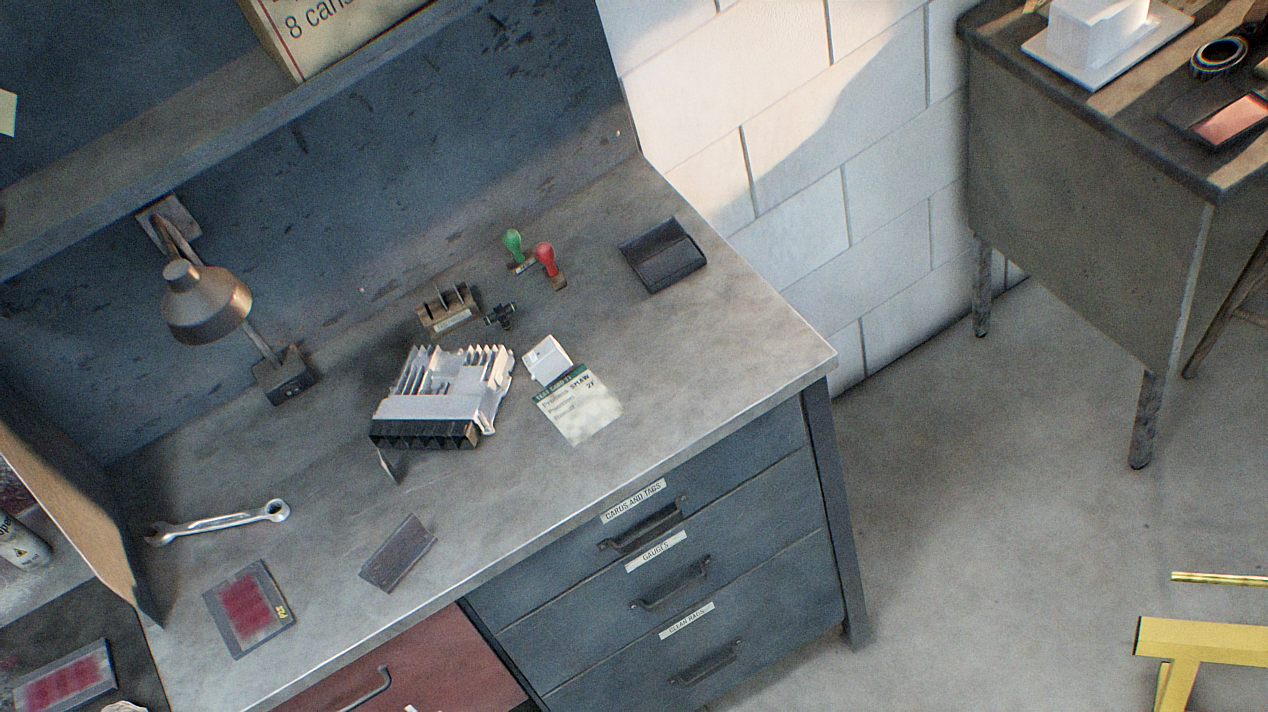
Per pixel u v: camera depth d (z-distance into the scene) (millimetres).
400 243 1986
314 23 1546
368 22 1578
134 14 1597
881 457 2727
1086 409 2632
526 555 1723
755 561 2047
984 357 2786
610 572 1876
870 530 2634
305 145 1804
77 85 1625
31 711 1784
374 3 1567
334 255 1949
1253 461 2453
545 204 2060
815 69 2155
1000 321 2825
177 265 1547
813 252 2470
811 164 2302
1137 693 2274
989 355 2784
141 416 2007
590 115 1980
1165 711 2145
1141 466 2510
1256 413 2507
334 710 1813
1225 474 2456
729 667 2280
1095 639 2353
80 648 1825
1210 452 2491
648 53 1979
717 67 2057
